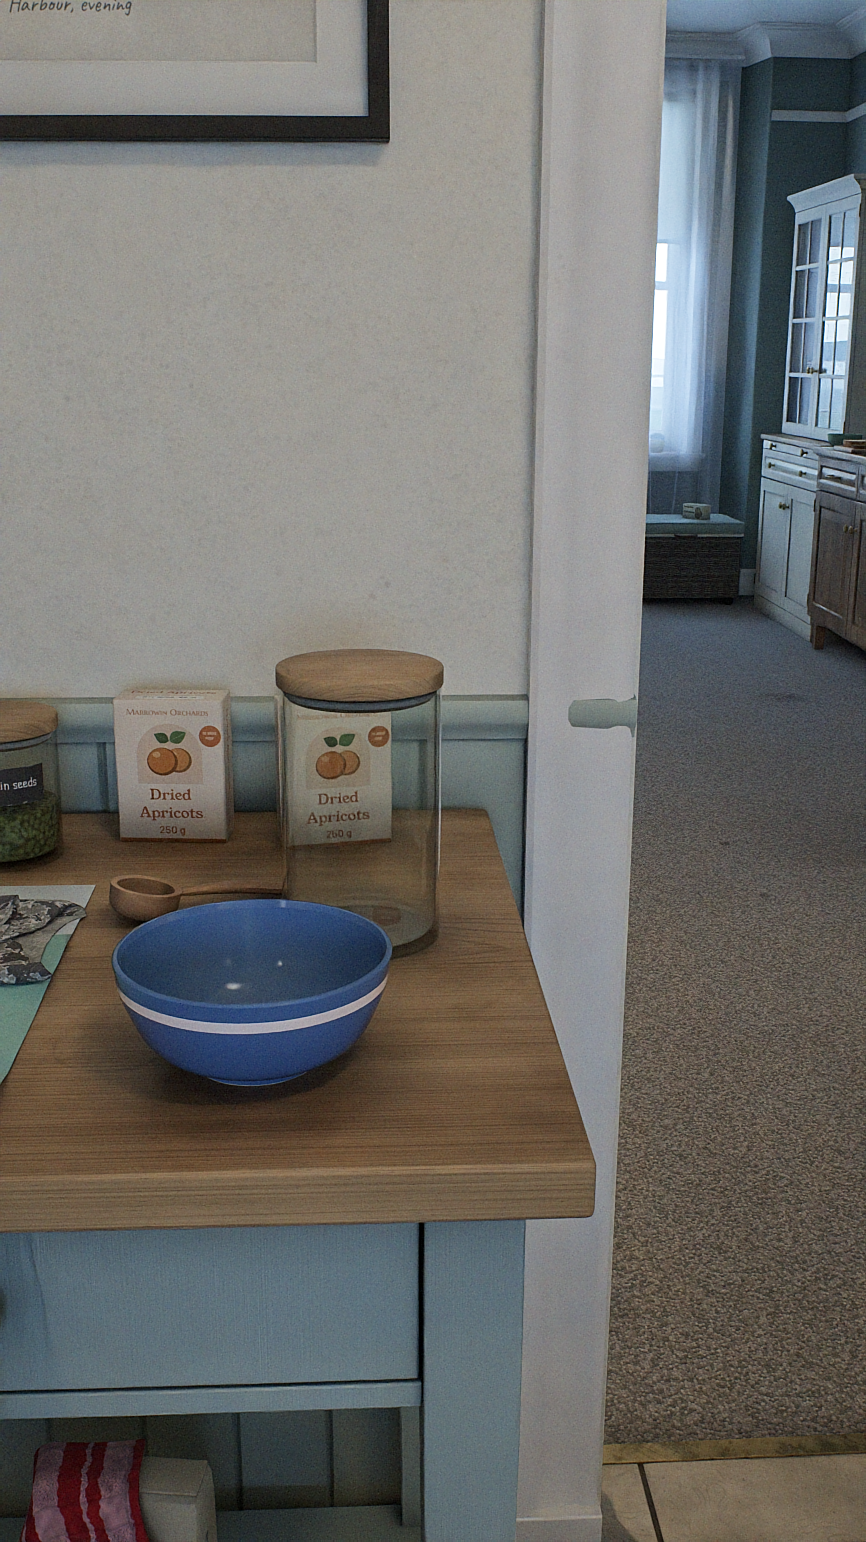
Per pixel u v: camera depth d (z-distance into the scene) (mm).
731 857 3931
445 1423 783
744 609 7762
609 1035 1338
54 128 1098
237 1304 762
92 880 1085
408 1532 1381
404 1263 761
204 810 1162
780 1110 2614
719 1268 2158
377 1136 734
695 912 3542
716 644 6817
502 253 1164
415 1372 780
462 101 1131
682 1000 3059
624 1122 2571
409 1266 762
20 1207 699
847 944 3354
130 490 1196
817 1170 2421
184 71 1104
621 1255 2189
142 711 1142
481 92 1130
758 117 7665
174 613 1226
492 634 1247
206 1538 1156
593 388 1182
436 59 1122
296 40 1105
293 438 1193
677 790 4532
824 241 6861
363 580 1228
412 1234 757
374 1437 1453
